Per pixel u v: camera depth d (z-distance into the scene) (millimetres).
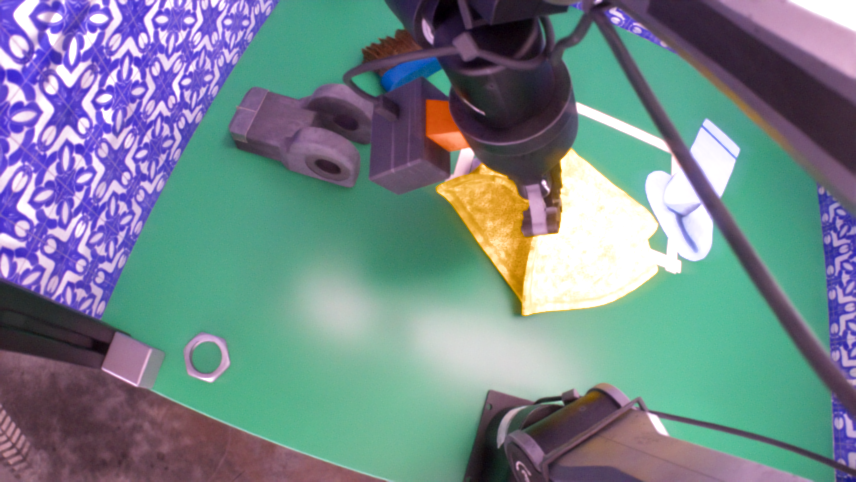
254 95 465
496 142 261
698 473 182
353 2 578
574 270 460
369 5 579
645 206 530
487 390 429
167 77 389
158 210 443
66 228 313
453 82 238
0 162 231
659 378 456
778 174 594
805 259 547
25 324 254
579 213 458
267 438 386
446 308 452
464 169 509
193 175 462
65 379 1124
